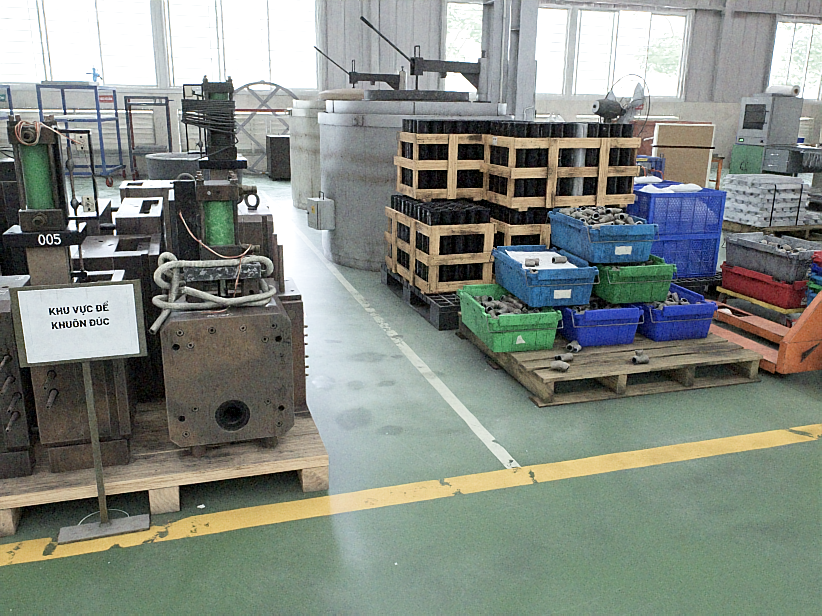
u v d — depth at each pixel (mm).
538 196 4560
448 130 4798
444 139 4782
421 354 3942
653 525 2367
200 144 3775
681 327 3771
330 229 5987
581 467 2737
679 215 4977
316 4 13057
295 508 2432
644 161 10163
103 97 12320
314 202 5912
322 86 13377
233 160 3763
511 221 4532
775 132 10460
